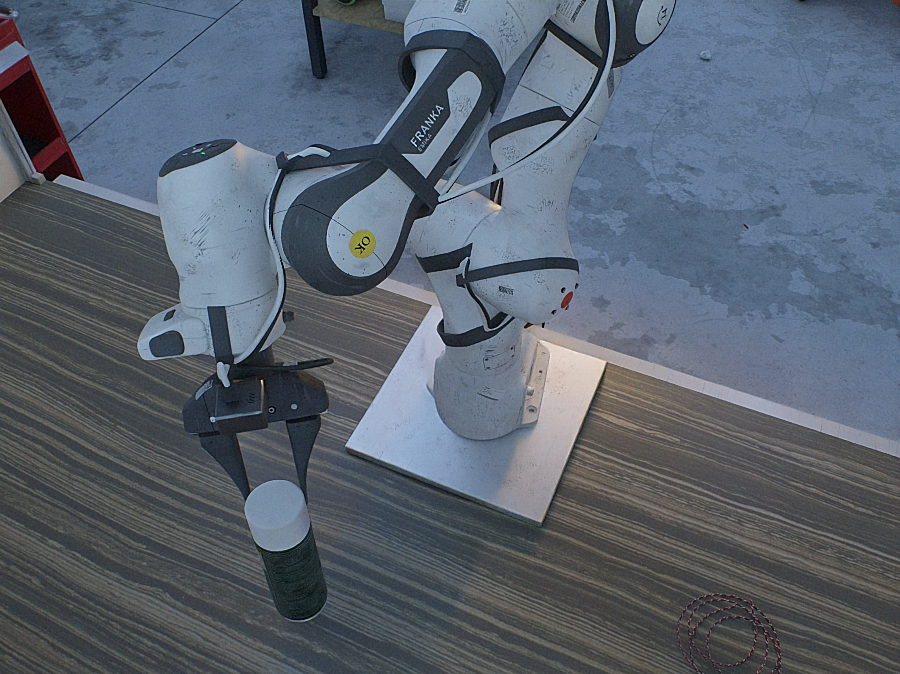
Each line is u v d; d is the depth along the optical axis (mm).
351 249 630
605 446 1219
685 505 1152
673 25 3411
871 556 1095
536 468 1176
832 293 2383
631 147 2854
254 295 695
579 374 1287
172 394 1292
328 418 1258
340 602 1065
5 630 1043
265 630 1042
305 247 630
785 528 1126
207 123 2984
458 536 1126
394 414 1242
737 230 2566
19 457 1217
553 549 1111
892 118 2961
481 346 1062
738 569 1087
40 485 1185
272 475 1193
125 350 1353
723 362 2218
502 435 1212
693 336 2280
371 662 1014
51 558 1109
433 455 1193
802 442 1218
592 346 1350
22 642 1032
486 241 938
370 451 1199
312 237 625
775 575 1081
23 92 2026
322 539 1125
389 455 1194
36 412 1272
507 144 920
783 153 2825
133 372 1322
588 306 2360
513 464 1181
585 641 1027
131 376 1317
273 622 1048
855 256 2484
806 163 2788
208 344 701
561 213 939
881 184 2711
